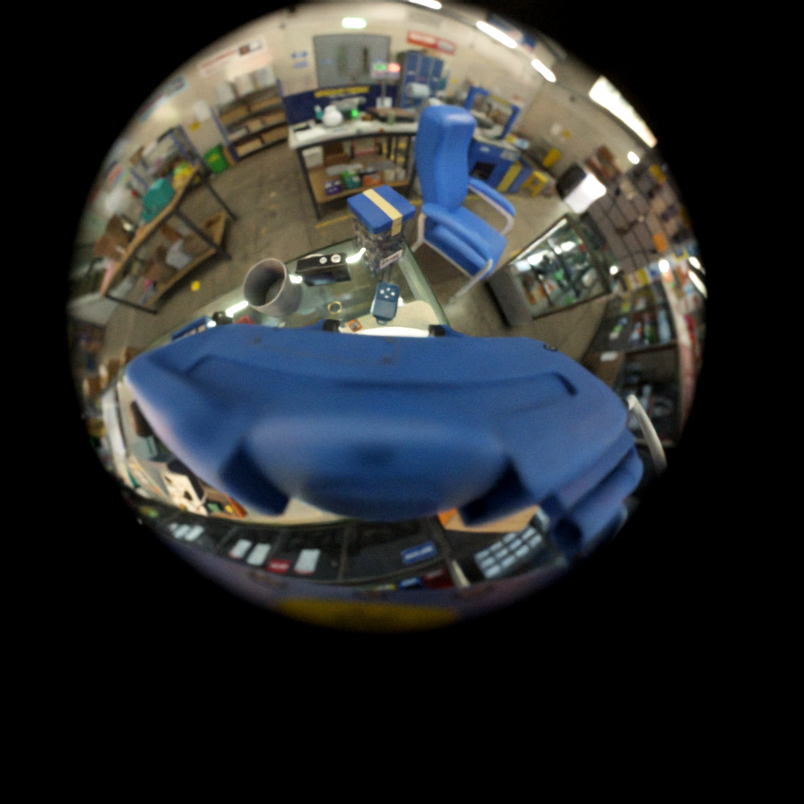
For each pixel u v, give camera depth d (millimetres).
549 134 2097
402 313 261
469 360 56
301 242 1378
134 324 905
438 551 344
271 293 253
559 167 2563
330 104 794
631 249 250
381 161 1534
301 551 389
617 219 271
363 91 748
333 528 642
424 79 1466
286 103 629
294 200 1542
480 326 1274
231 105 924
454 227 689
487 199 876
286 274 200
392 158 1906
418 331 235
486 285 1377
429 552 352
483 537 337
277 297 191
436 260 1412
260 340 61
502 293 1205
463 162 708
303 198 1553
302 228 1425
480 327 1272
